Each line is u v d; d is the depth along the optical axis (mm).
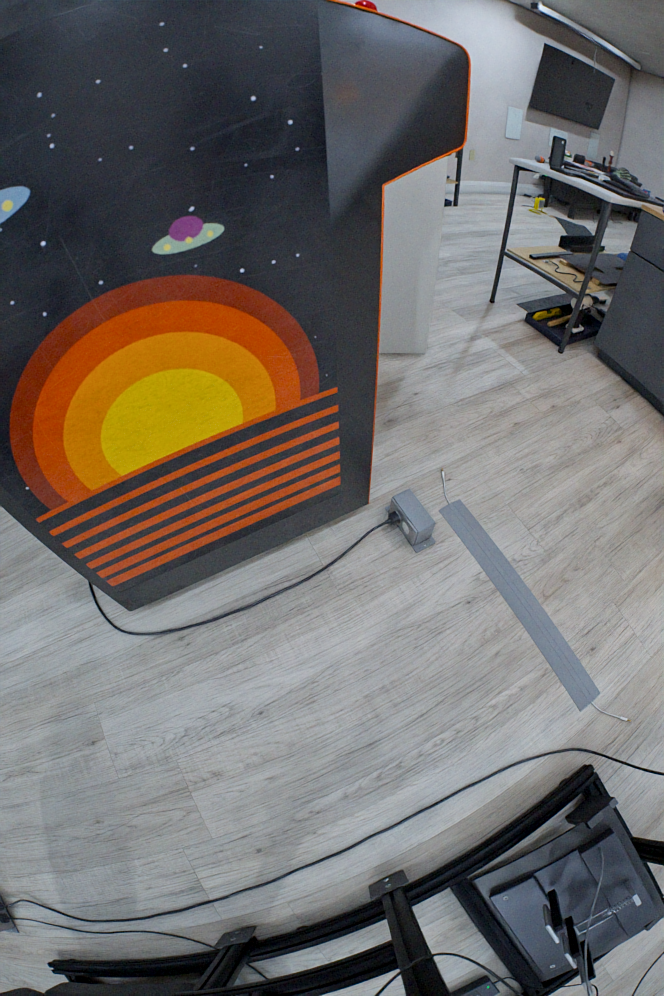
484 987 340
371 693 817
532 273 1928
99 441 521
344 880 578
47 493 533
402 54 259
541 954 352
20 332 347
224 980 299
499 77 2009
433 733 755
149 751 747
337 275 501
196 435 607
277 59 235
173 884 563
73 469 530
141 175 290
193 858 606
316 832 646
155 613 941
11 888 468
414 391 1337
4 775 668
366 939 485
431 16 1415
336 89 285
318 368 620
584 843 471
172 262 386
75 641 897
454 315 1622
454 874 539
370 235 469
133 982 364
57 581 997
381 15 207
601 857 420
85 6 102
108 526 655
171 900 537
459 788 679
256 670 858
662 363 1117
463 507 1066
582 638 834
